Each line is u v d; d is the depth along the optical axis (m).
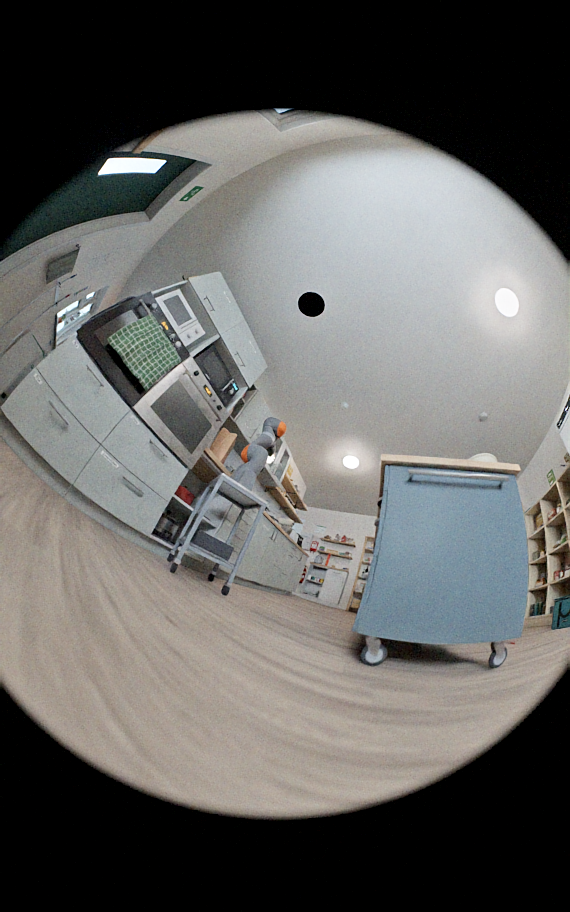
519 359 0.833
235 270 1.486
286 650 0.478
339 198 0.571
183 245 1.220
